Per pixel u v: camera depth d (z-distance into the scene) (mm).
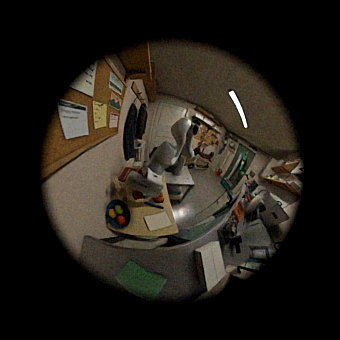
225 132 1804
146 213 319
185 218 924
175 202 1186
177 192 1044
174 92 623
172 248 91
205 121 1341
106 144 232
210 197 1420
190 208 1118
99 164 190
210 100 522
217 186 1855
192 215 987
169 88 468
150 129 1441
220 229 140
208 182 1925
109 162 318
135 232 181
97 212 94
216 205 1206
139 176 273
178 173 874
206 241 104
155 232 226
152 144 1772
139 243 194
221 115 896
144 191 296
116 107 133
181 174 937
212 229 155
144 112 636
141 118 692
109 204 210
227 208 629
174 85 353
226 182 1736
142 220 270
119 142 436
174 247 98
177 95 756
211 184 1875
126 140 542
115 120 212
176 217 925
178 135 355
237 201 305
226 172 2253
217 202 1288
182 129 336
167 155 251
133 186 262
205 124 1565
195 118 1411
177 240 211
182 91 533
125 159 698
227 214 216
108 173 309
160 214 334
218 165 2539
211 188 1716
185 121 330
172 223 302
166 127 1527
